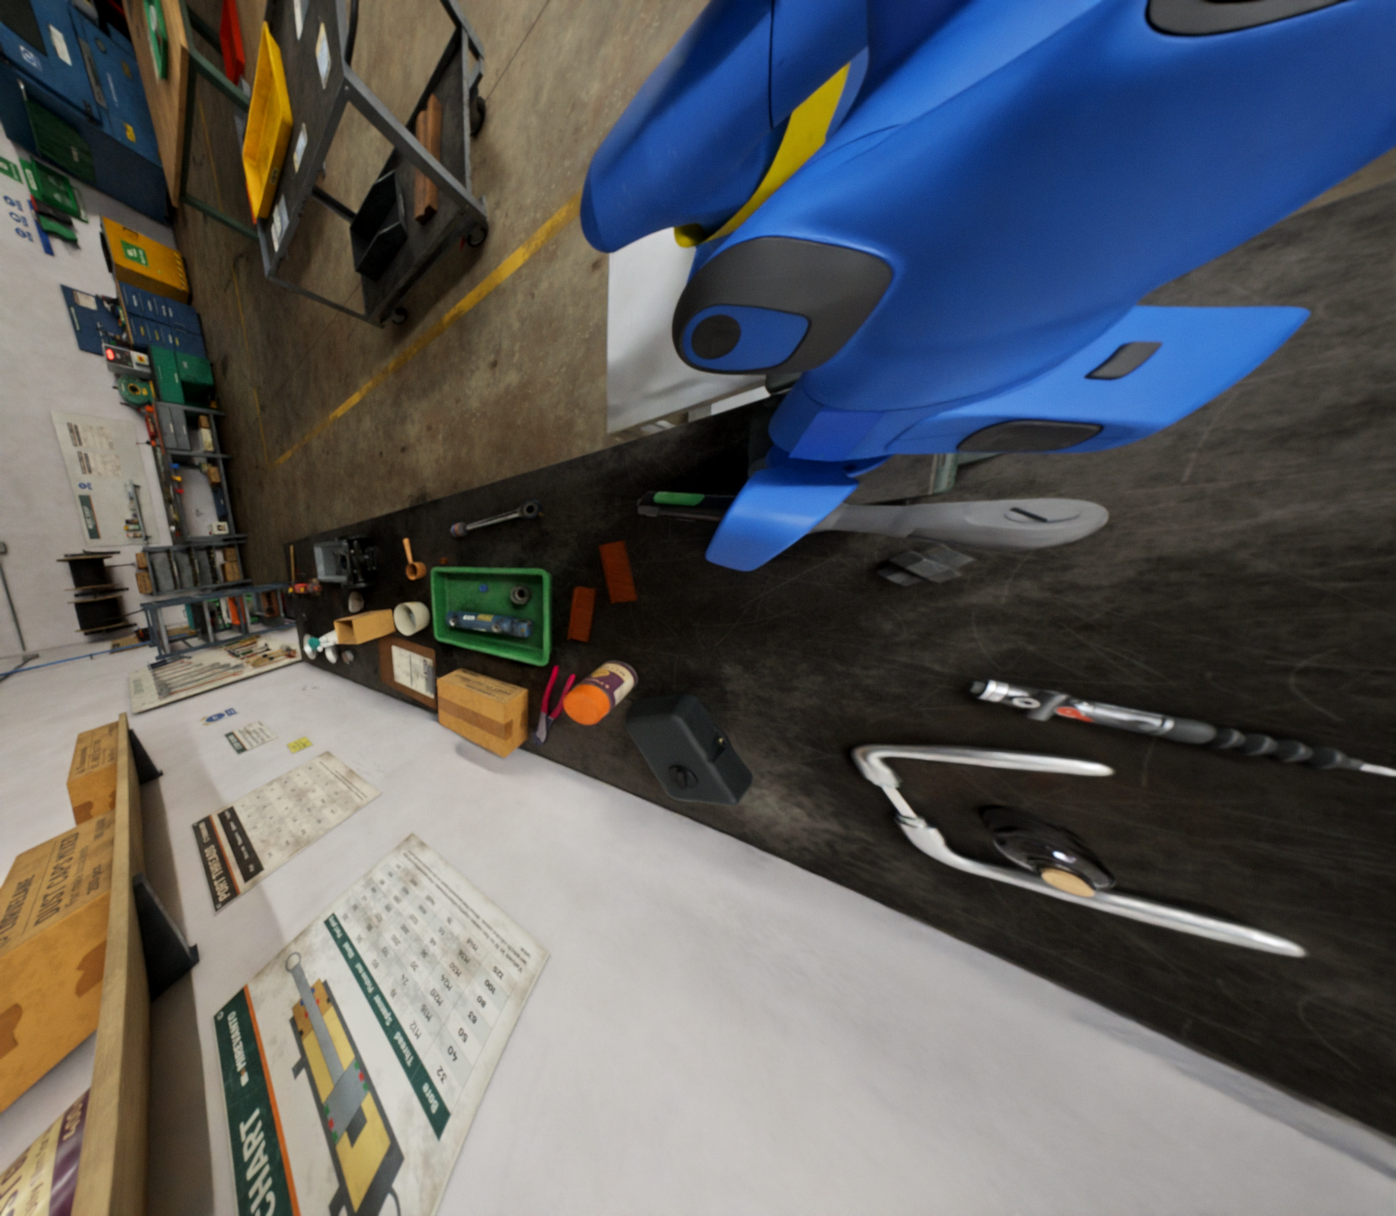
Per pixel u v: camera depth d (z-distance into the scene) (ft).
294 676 6.499
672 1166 1.267
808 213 0.746
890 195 0.681
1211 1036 1.452
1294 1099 1.520
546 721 2.838
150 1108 1.508
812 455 0.958
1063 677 1.407
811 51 1.028
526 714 2.972
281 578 14.631
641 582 2.189
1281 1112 1.492
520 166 4.956
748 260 0.797
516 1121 1.341
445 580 3.445
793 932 1.806
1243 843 1.335
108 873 1.798
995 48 0.718
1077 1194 1.303
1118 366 0.762
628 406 2.261
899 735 1.635
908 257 0.690
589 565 2.401
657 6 3.933
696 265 1.801
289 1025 1.627
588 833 2.369
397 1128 1.348
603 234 1.348
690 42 1.105
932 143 0.657
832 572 1.659
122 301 14.660
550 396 5.050
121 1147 1.009
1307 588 1.222
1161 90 0.547
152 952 1.793
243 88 8.326
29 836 3.166
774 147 1.281
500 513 2.860
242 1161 1.349
